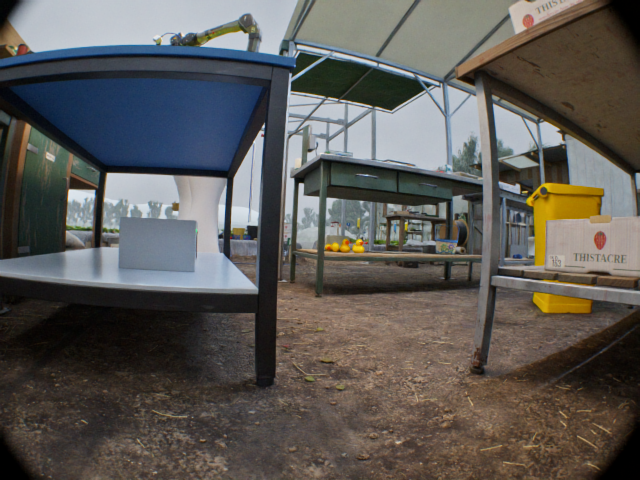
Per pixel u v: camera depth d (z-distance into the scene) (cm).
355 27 263.6
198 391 64.7
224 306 69.3
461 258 237.9
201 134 128.5
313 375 80.5
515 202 300.4
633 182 127.0
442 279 320.5
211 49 67.0
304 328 127.3
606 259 50.9
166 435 45.1
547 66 66.4
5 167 84.7
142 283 65.0
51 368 56.8
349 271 386.2
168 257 92.1
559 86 74.6
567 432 40.0
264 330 72.0
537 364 77.2
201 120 111.6
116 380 61.5
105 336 89.4
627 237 45.7
